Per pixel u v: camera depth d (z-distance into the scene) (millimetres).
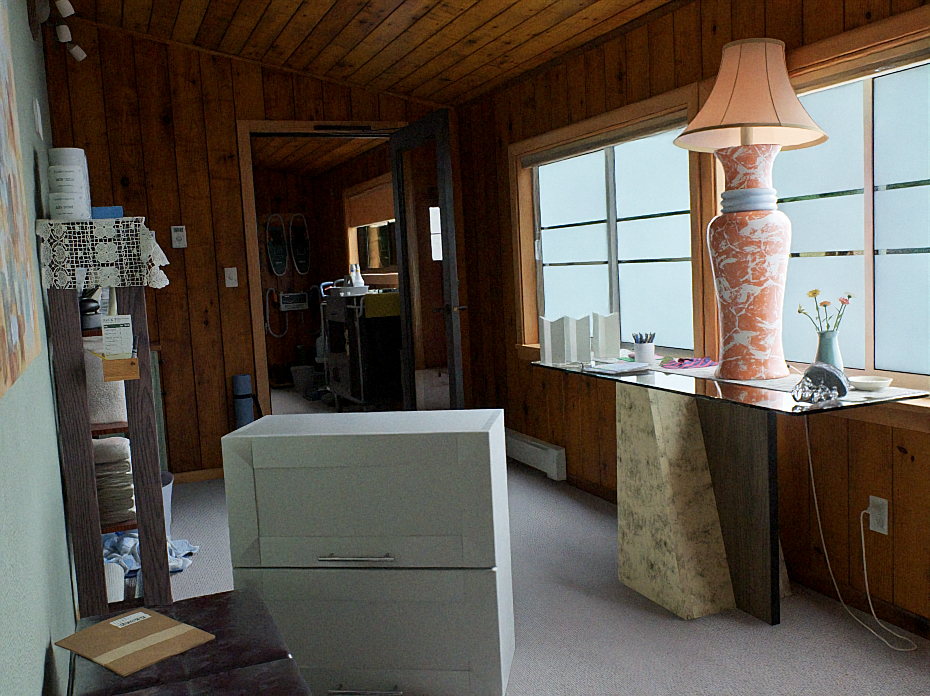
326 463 2444
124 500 3086
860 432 2875
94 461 3019
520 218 5048
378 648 2486
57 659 2161
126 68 4978
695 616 2937
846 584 2989
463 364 5886
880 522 2823
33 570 1810
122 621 1986
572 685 2519
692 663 2613
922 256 2724
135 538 3790
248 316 5334
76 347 2890
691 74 3512
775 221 2916
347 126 5423
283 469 2472
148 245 2920
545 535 3893
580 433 4605
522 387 5205
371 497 2441
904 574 2761
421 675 2468
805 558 3159
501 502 2572
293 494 2476
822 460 3041
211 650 1819
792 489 3190
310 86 5372
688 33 3507
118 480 3078
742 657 2635
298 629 2518
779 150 2978
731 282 2981
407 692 2480
